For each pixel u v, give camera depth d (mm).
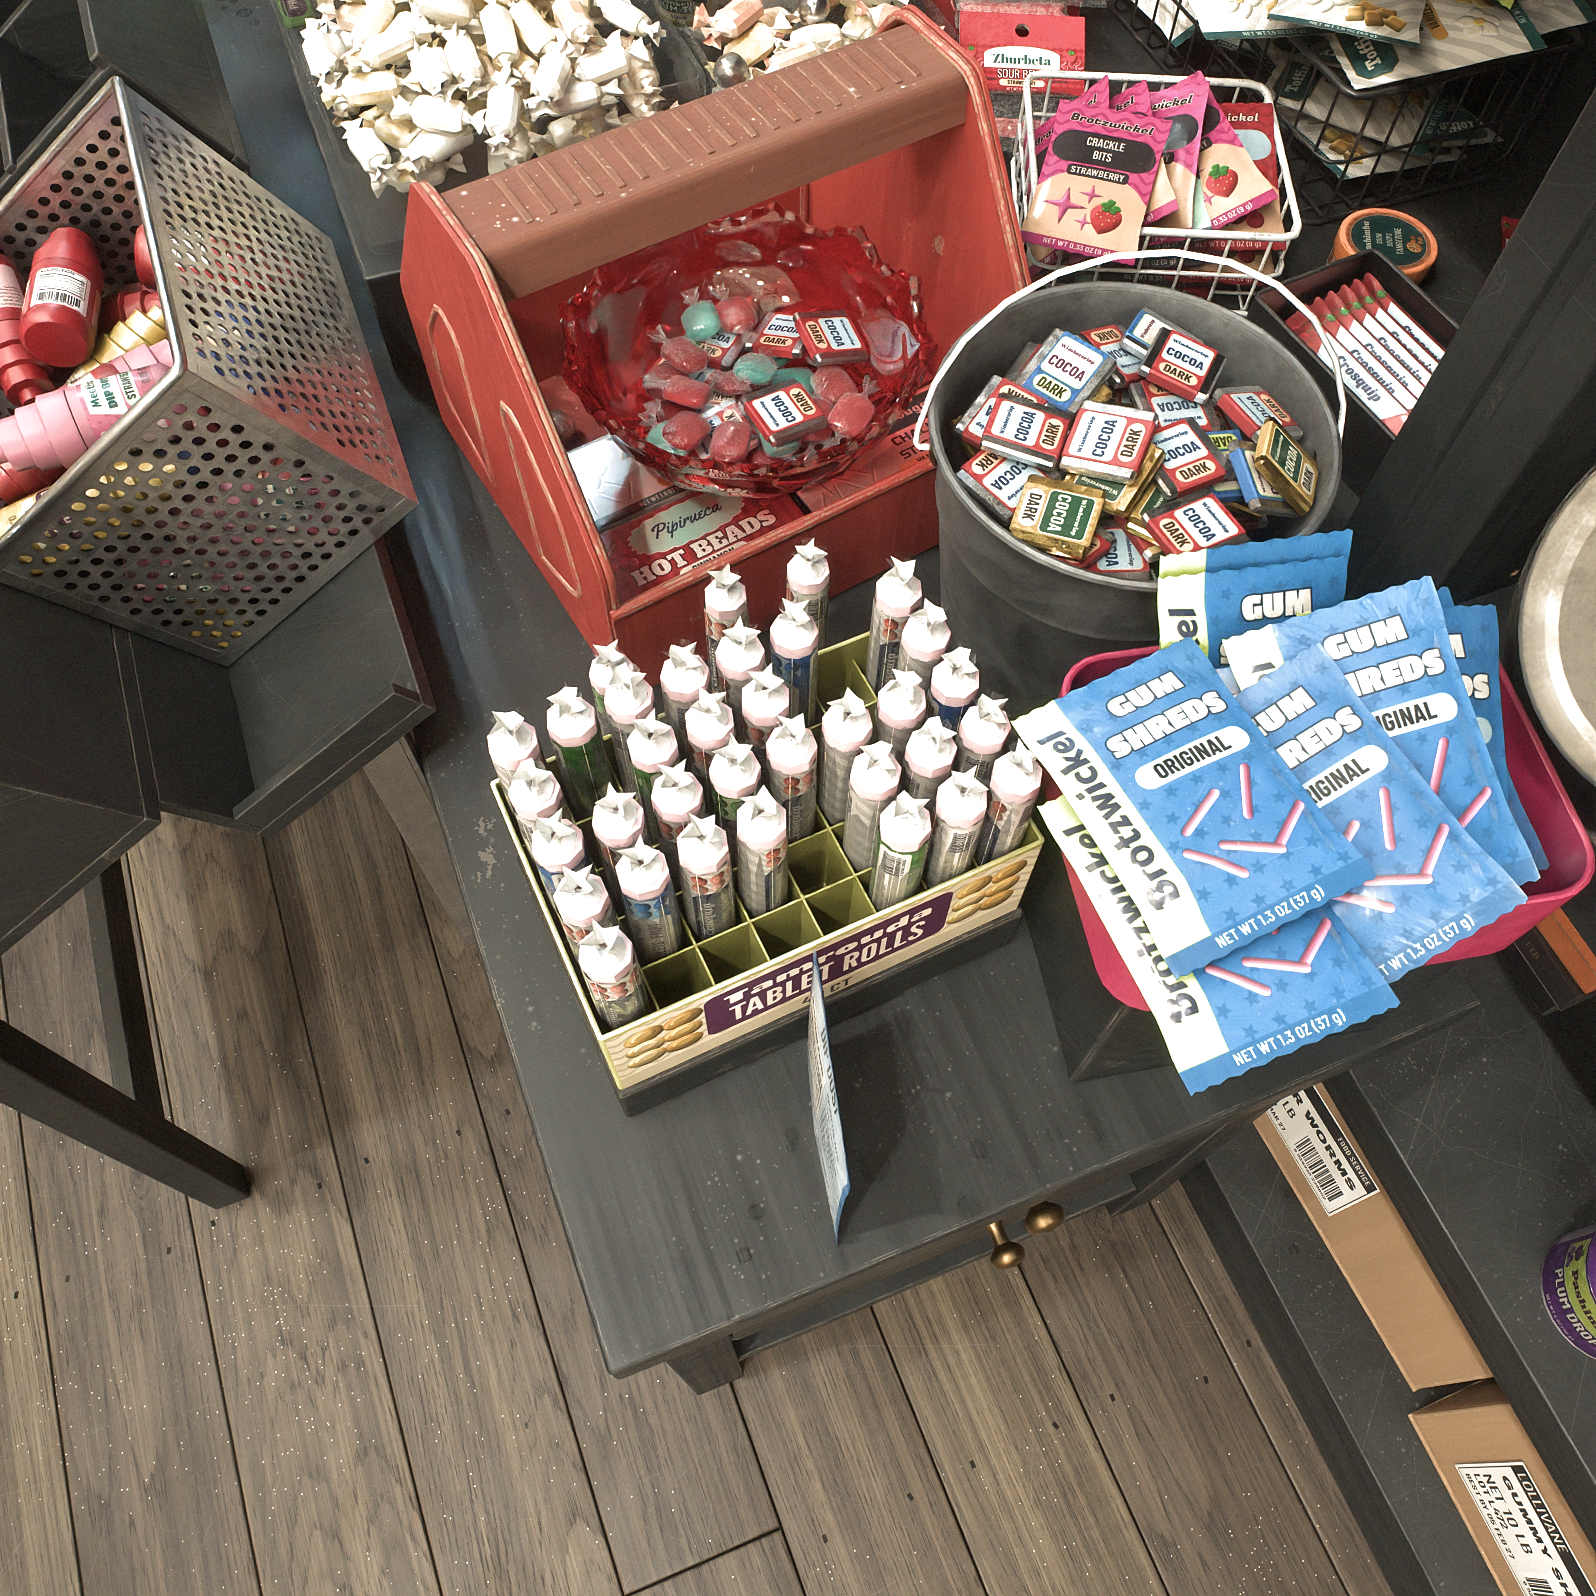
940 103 599
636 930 501
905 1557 973
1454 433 520
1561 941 747
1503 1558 864
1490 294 478
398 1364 1033
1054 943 580
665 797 483
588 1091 585
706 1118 579
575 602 670
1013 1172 570
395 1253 1073
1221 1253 1070
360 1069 1147
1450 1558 888
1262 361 585
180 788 607
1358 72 694
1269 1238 990
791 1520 984
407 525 737
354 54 732
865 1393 1027
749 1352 949
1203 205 693
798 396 653
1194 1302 1062
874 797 491
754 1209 561
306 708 646
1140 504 539
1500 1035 778
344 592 652
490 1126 1124
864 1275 564
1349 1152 903
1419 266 712
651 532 676
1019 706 641
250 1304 1053
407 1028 1165
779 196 774
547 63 698
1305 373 567
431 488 750
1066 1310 1058
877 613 538
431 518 739
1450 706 444
